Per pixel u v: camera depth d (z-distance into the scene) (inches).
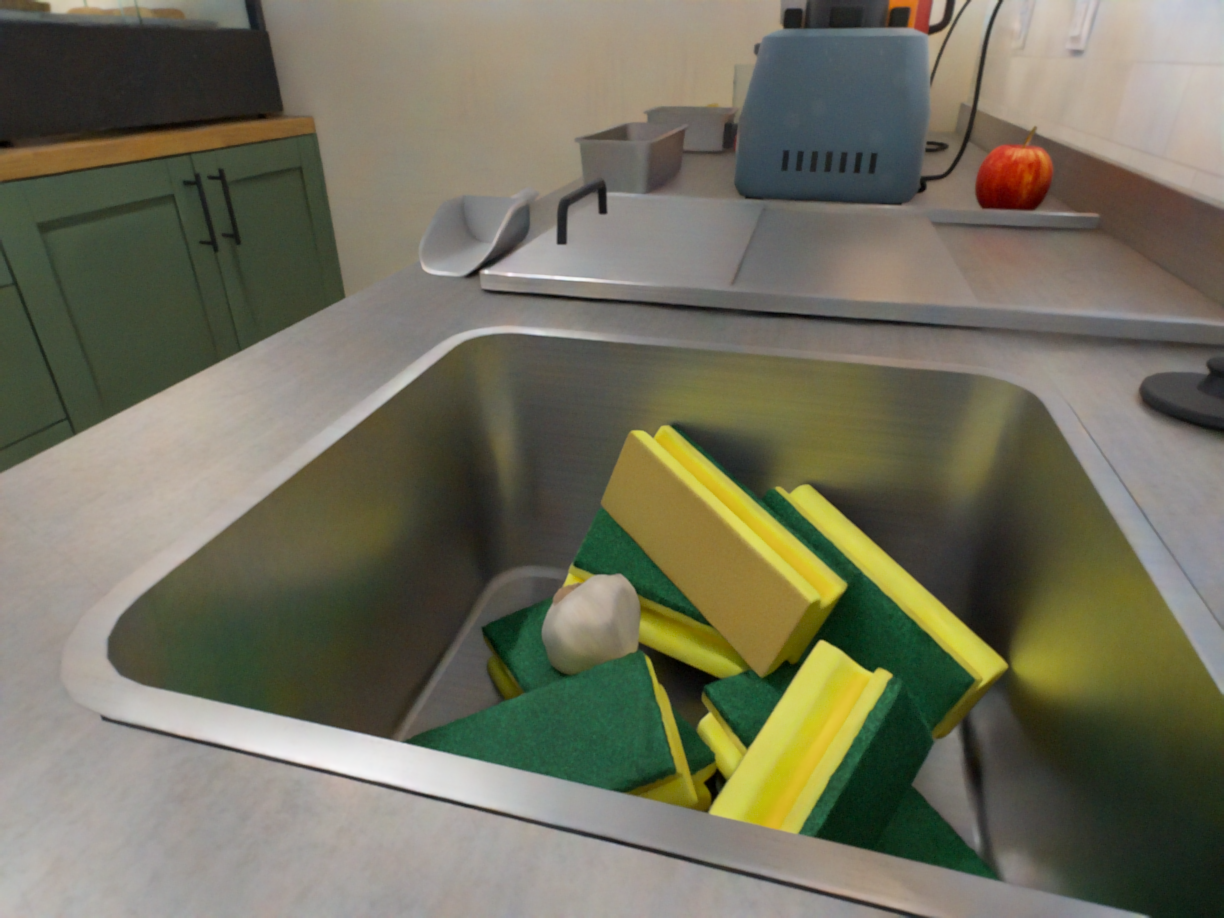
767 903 6.35
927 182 40.65
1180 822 8.83
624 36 68.08
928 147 55.01
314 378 16.42
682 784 12.85
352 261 85.94
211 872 6.59
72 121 55.72
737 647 16.13
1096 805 10.80
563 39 69.48
